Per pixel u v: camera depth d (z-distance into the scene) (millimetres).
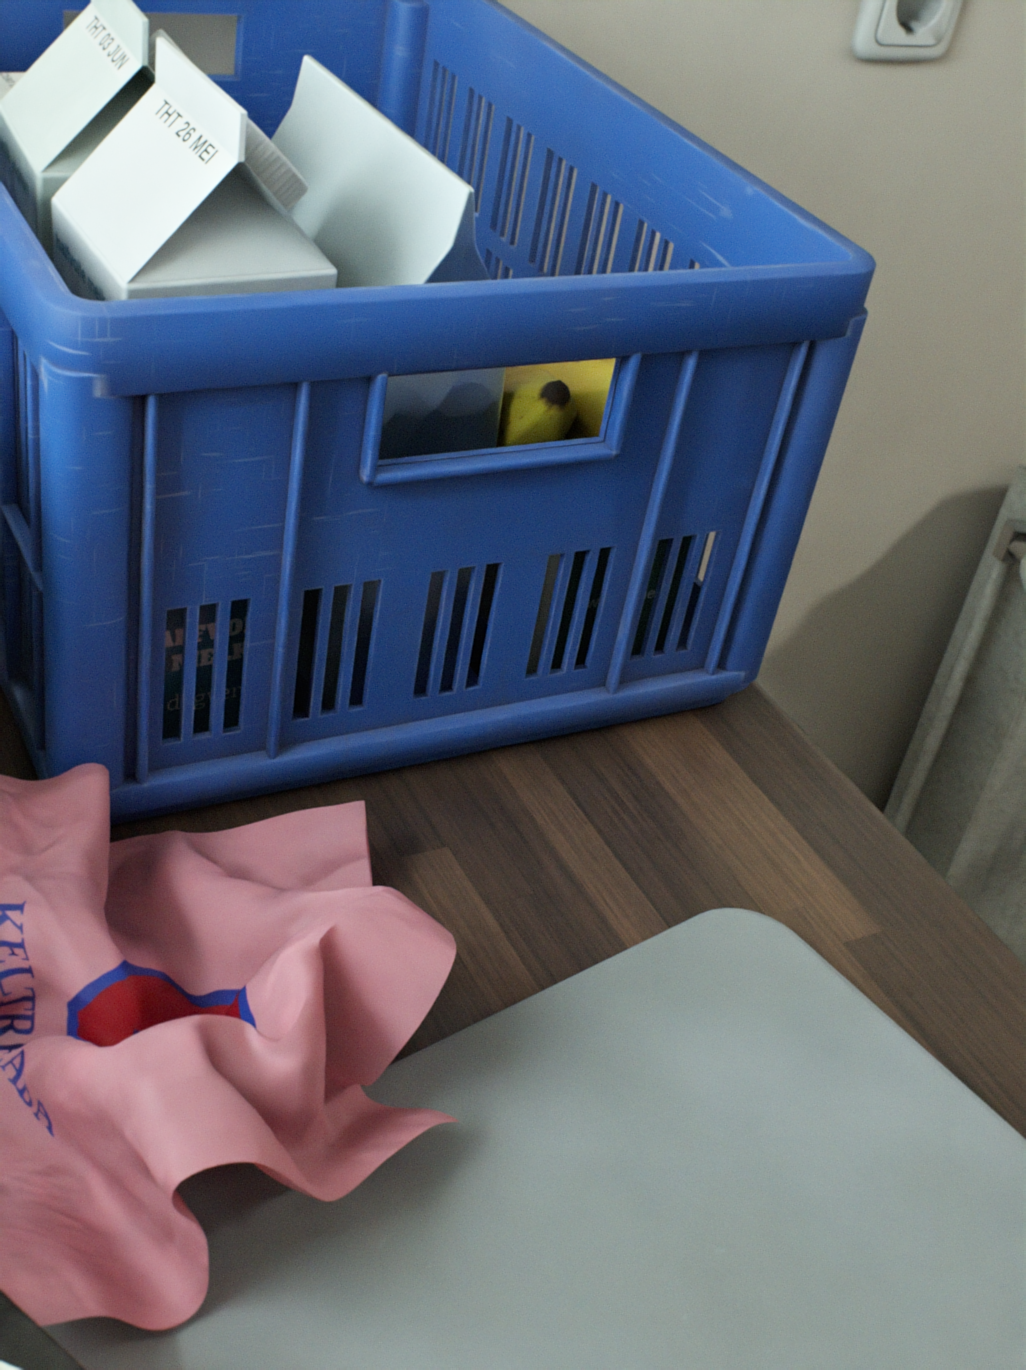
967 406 1309
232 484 511
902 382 1257
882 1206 490
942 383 1279
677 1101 510
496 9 780
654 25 973
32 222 553
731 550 636
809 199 1107
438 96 844
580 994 540
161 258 479
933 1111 523
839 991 560
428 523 557
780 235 615
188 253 483
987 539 1426
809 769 666
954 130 1129
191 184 477
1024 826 1504
